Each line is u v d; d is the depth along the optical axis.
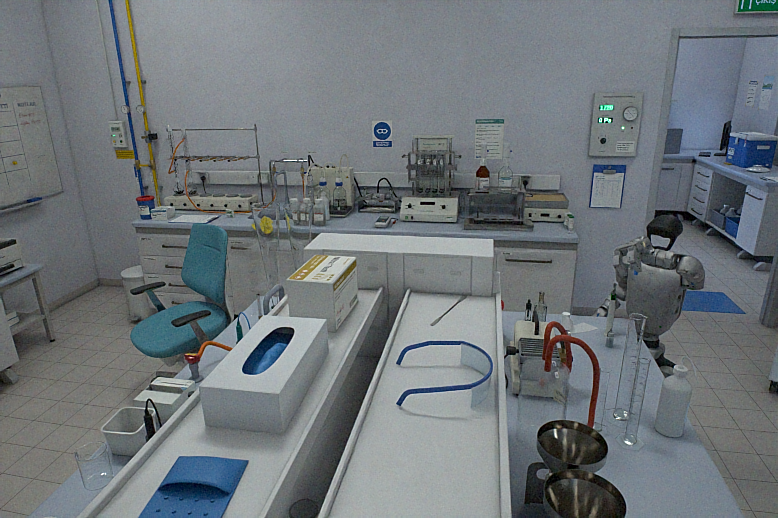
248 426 0.738
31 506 2.305
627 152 3.574
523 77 3.592
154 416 1.401
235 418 0.738
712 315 4.024
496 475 0.645
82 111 4.370
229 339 1.972
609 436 1.385
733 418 2.798
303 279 1.013
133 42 4.004
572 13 3.401
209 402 0.737
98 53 4.167
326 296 1.004
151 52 4.074
